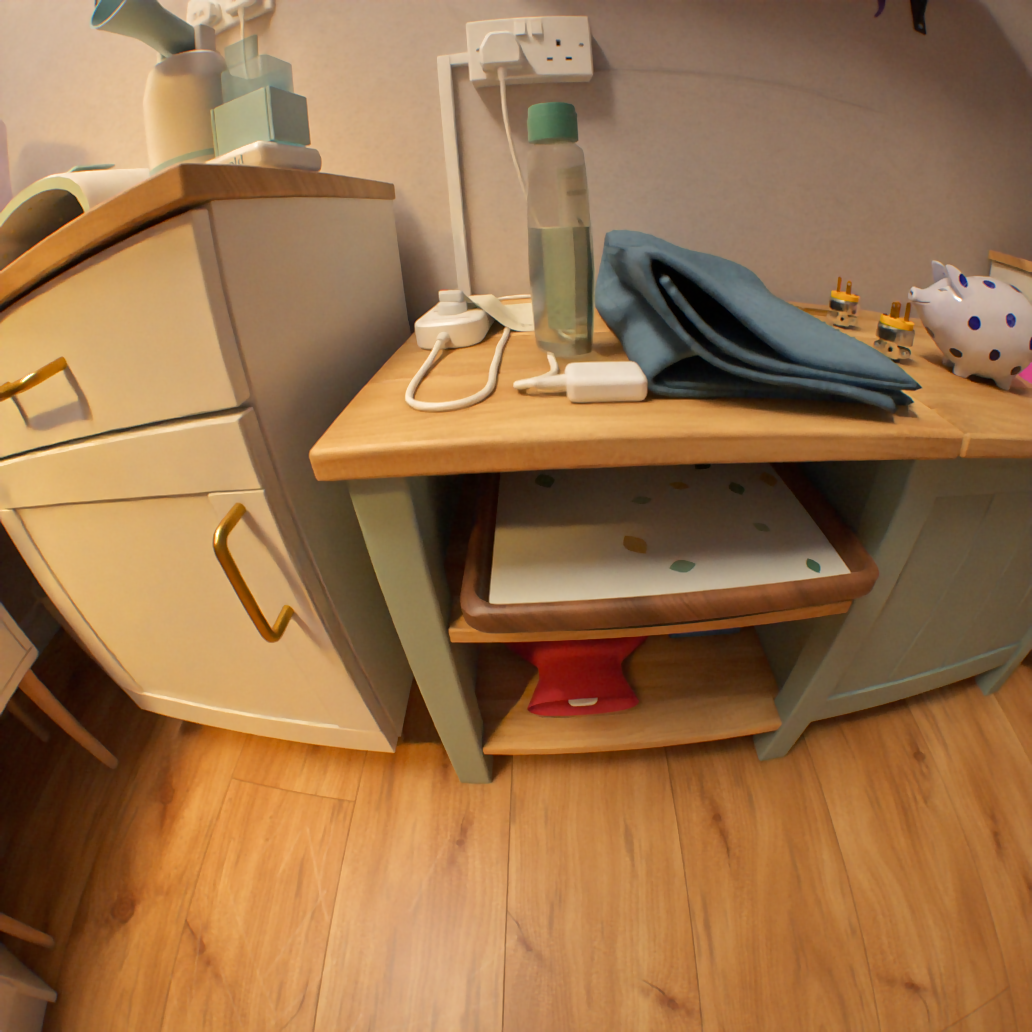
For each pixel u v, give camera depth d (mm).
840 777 454
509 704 511
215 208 195
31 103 309
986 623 383
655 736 461
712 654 544
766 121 438
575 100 447
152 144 234
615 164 494
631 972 310
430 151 486
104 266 186
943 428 226
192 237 186
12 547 597
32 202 221
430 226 544
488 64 380
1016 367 267
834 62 366
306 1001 270
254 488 270
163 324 212
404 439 241
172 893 343
